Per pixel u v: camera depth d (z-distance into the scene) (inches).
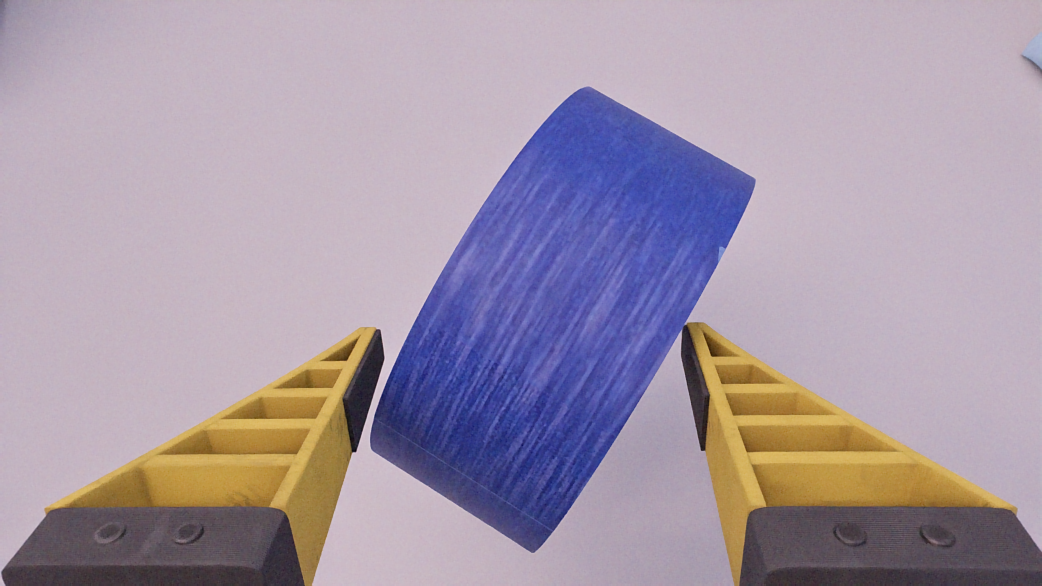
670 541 15.12
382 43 19.85
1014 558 4.42
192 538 4.78
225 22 20.65
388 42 19.84
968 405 15.33
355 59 19.78
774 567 4.46
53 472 17.03
